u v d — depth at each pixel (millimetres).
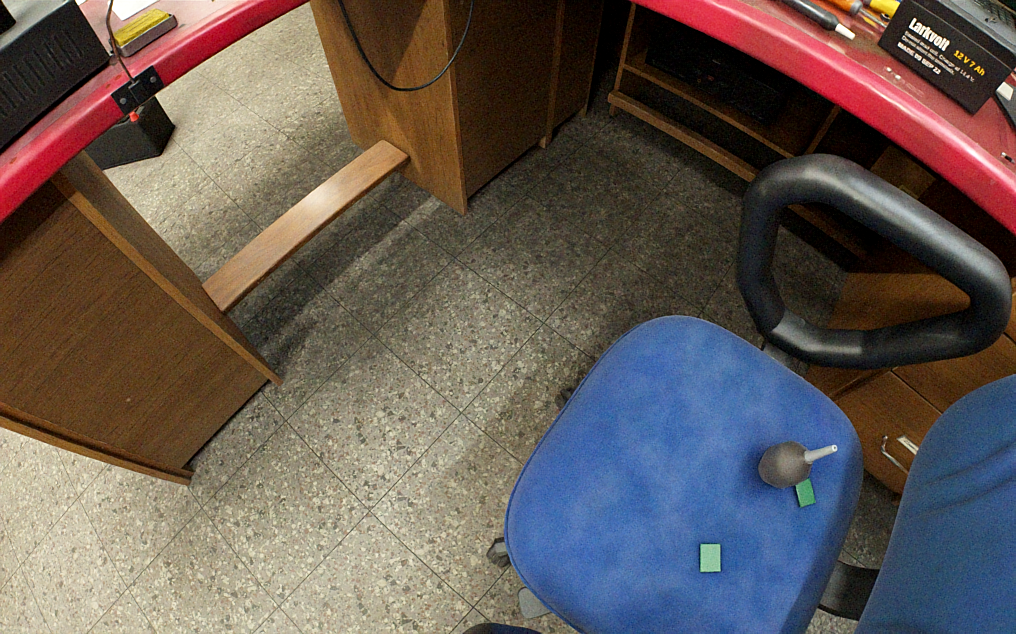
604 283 1193
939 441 401
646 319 1145
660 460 539
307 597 839
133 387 677
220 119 1542
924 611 290
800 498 506
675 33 1186
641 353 615
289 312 1151
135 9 468
